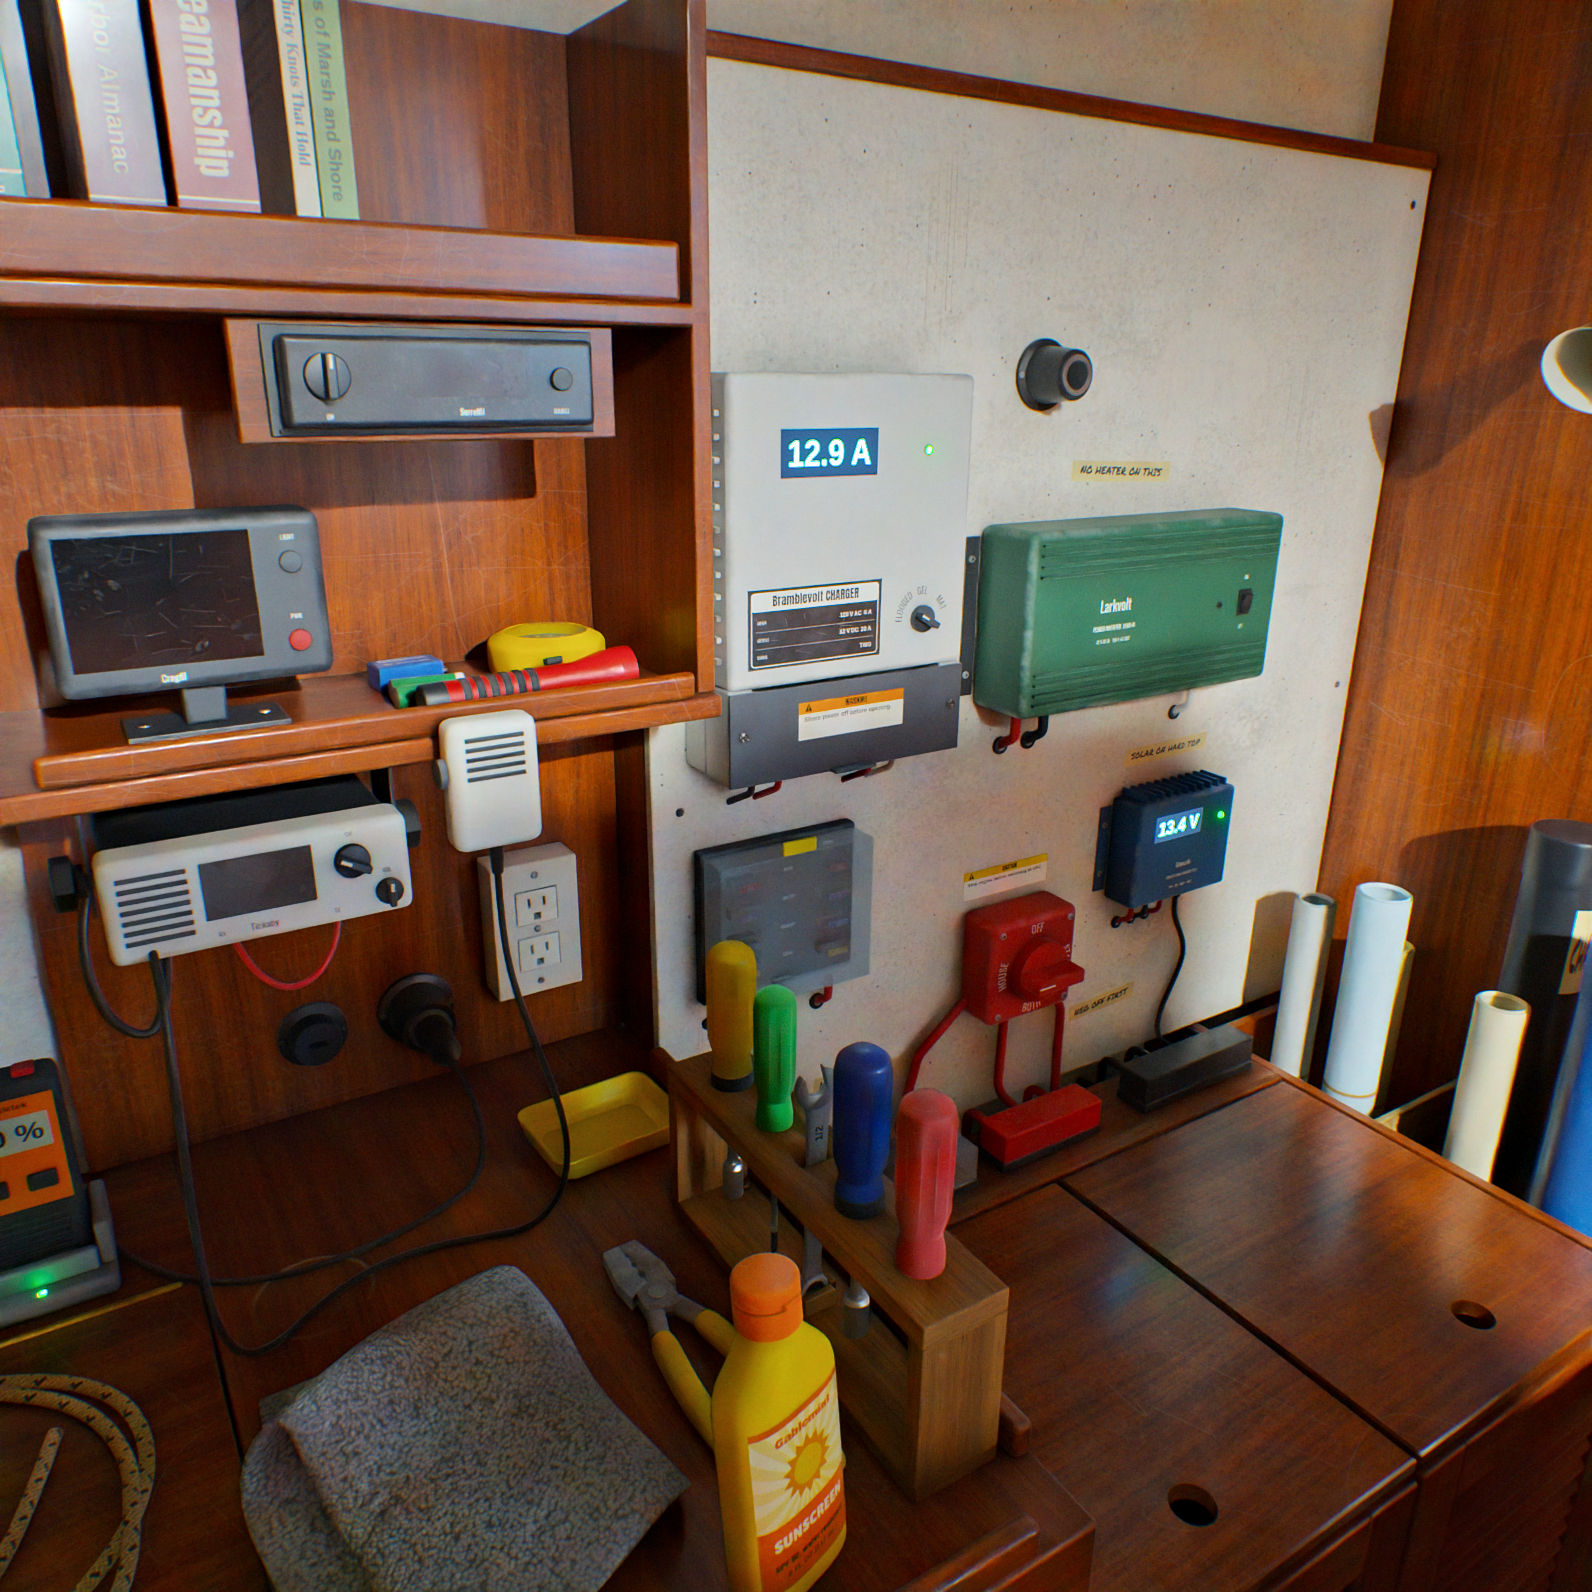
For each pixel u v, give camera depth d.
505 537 0.919
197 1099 0.914
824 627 0.925
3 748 0.703
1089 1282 1.050
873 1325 0.743
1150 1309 1.021
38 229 0.574
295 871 0.682
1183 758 1.314
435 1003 0.952
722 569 0.875
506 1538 0.594
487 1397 0.663
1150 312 1.110
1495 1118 1.212
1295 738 1.412
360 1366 0.650
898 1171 0.621
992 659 1.089
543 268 0.702
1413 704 1.379
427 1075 1.011
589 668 0.813
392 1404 0.650
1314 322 1.231
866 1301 0.707
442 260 0.672
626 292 0.731
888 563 0.940
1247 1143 1.243
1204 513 1.173
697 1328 0.744
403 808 0.765
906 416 0.911
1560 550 1.220
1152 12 1.112
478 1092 0.995
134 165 0.620
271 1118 0.949
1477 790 1.333
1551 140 1.166
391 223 0.654
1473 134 1.225
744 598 0.881
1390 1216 1.137
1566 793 1.254
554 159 0.861
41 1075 0.742
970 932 1.192
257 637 0.726
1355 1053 1.333
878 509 0.921
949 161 0.955
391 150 0.805
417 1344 0.677
